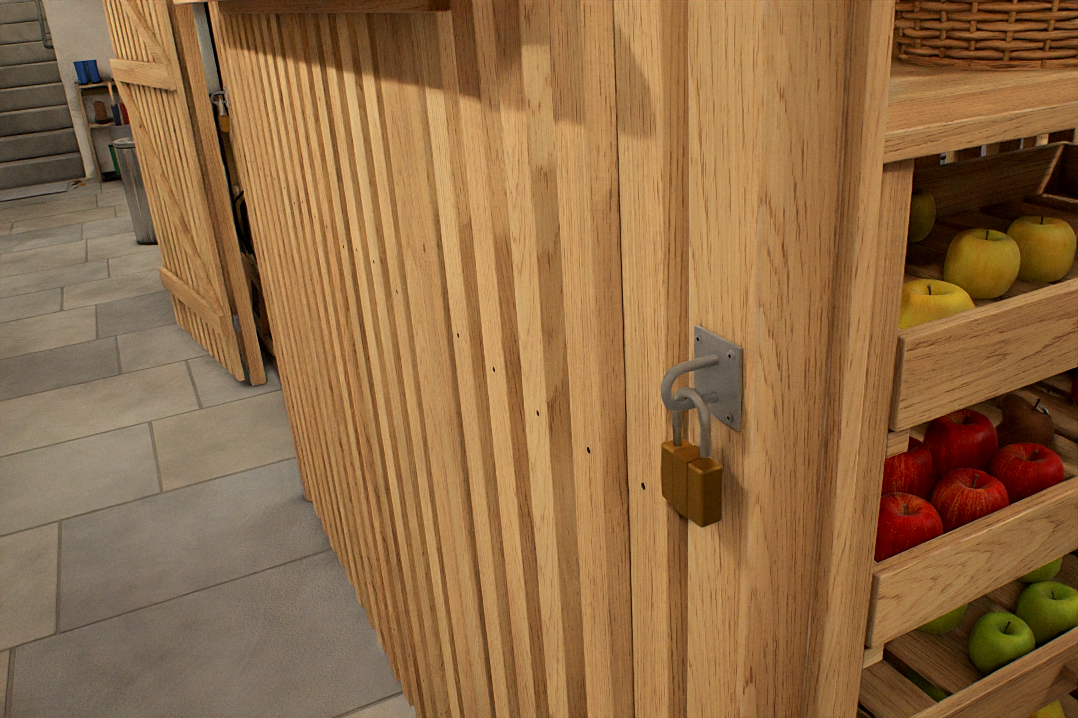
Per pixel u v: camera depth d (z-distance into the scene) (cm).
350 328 137.9
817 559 51.5
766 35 38.3
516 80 61.9
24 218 621.6
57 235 565.5
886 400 63.5
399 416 118.8
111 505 252.0
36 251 530.8
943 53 81.4
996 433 97.0
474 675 114.5
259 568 219.6
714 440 49.5
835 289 45.0
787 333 44.7
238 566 220.9
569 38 53.8
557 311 68.3
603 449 63.5
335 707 174.9
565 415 72.0
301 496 249.9
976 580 76.4
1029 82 69.8
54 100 800.2
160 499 253.2
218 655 191.0
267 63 151.0
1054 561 105.5
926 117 57.4
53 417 309.5
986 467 91.4
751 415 45.8
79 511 249.8
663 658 62.0
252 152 187.9
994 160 114.0
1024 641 91.7
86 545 233.5
